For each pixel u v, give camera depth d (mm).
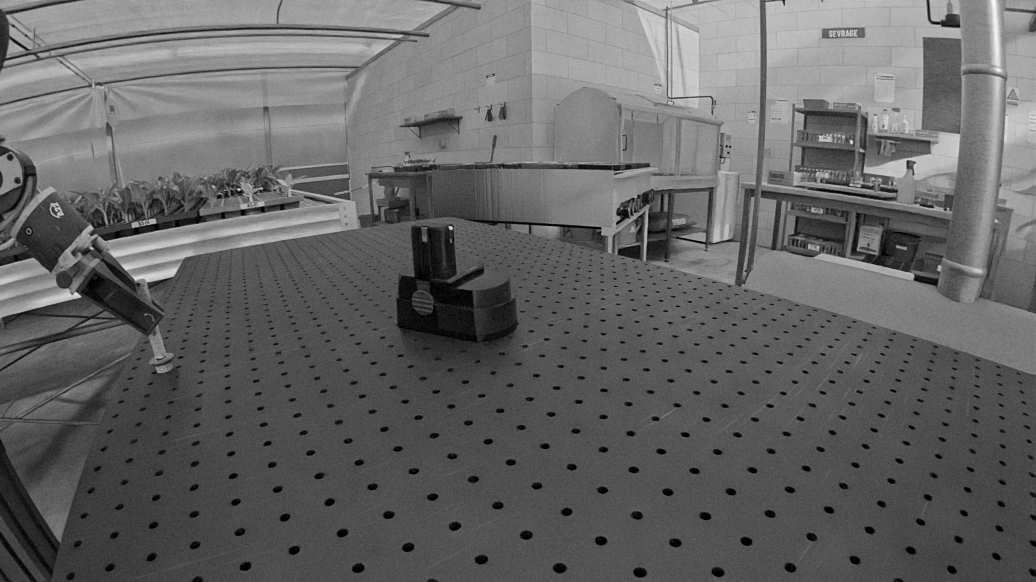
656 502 209
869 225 3542
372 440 262
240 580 150
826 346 375
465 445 260
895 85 3104
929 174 3067
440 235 420
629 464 240
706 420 281
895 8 2839
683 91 4689
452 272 431
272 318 469
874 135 3359
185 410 277
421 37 4708
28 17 1861
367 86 6411
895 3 2820
